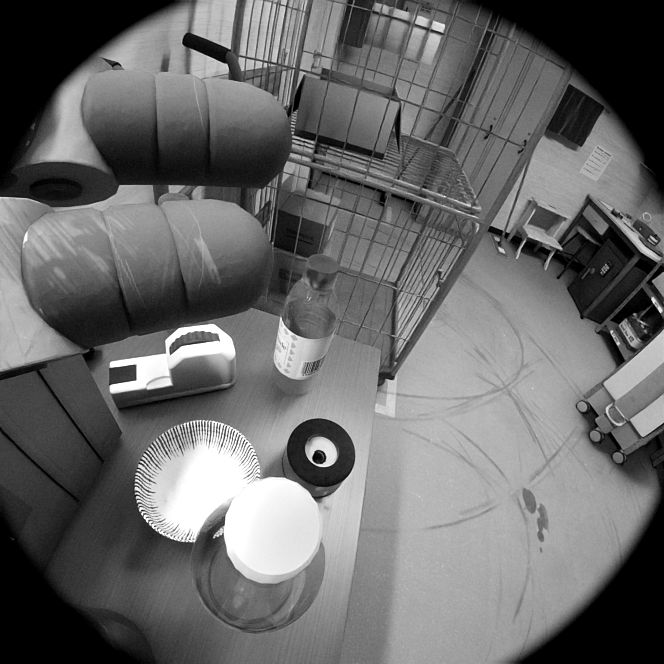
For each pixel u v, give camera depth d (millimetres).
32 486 191
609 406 1532
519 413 1671
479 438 1504
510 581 1089
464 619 978
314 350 329
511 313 2315
